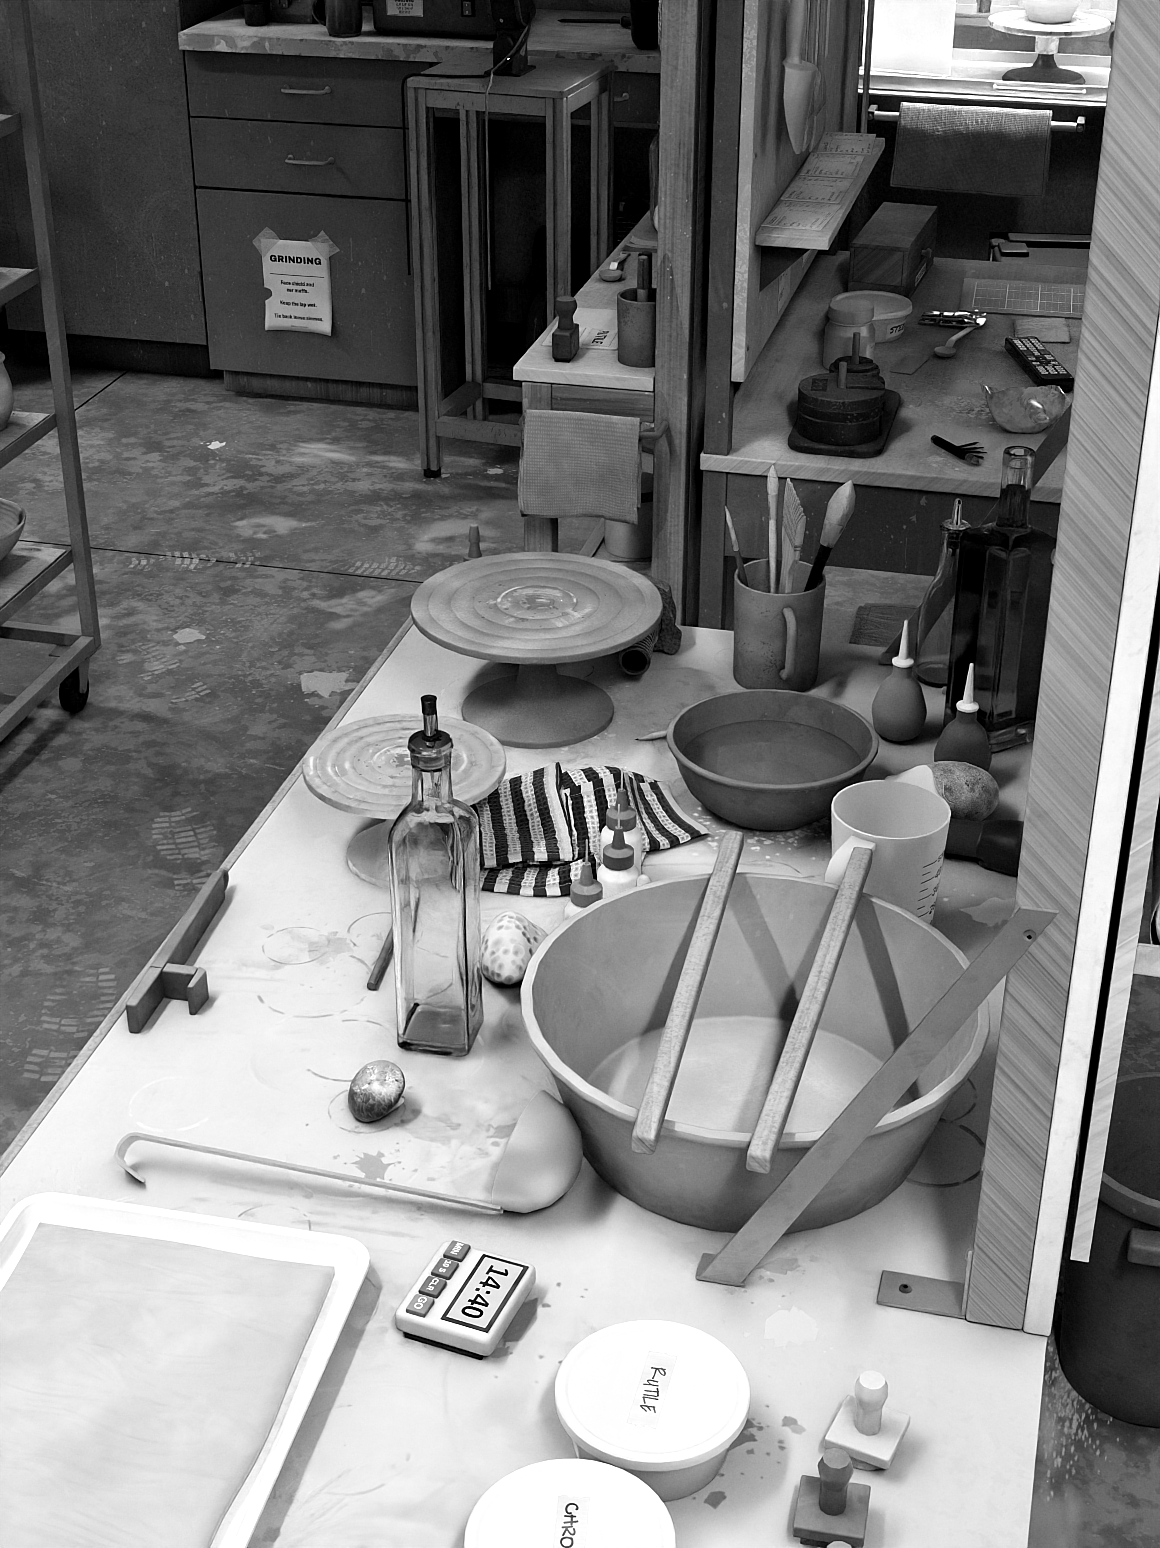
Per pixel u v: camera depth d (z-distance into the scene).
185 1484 1.303
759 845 1.983
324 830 2.007
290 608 4.293
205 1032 1.731
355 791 1.869
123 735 3.828
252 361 5.307
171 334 5.427
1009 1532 1.288
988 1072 1.684
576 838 1.969
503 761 1.916
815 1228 1.524
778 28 2.674
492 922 1.804
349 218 5.069
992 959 1.301
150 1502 1.291
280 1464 1.307
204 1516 1.282
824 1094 1.657
